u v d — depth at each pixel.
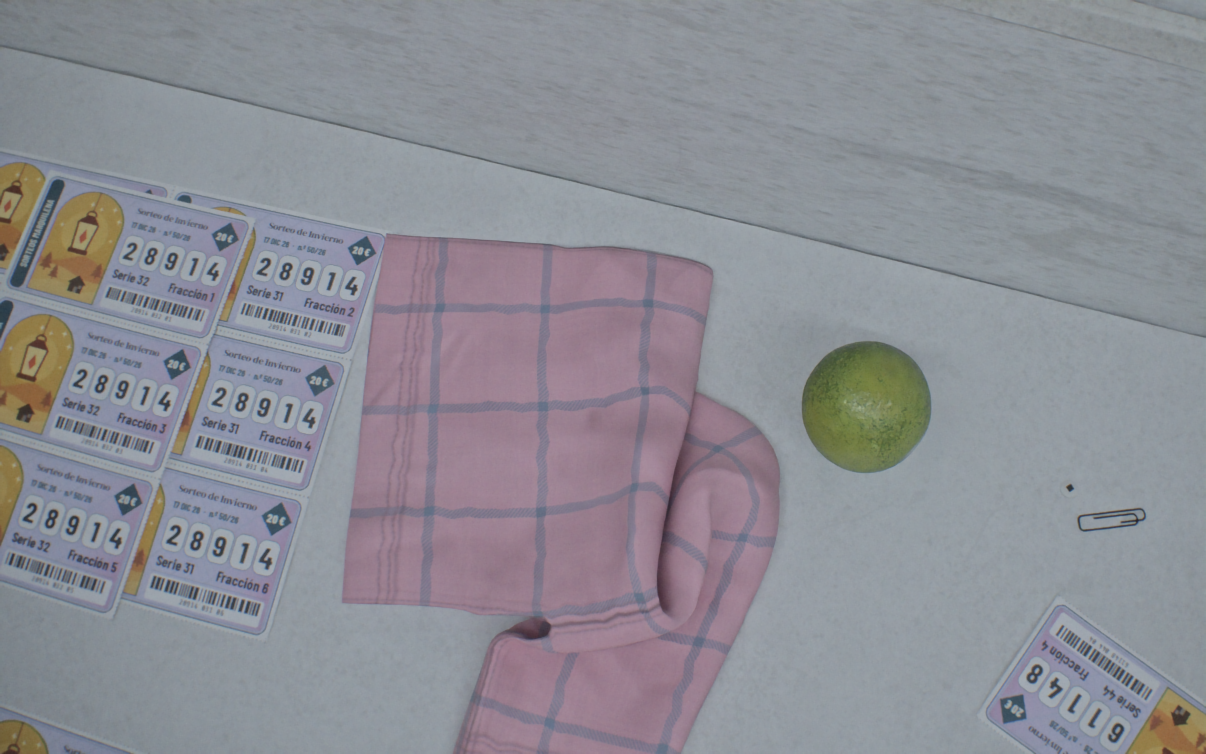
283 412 0.693
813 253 0.740
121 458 0.678
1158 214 0.651
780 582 0.673
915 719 0.650
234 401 0.694
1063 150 0.627
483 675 0.633
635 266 0.720
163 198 0.734
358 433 0.691
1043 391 0.716
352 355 0.705
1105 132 0.609
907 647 0.663
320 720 0.637
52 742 0.624
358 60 0.701
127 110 0.755
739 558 0.663
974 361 0.720
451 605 0.649
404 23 0.664
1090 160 0.629
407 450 0.684
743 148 0.688
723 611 0.656
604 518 0.652
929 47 0.590
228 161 0.745
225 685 0.641
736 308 0.726
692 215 0.745
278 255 0.725
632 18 0.621
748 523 0.661
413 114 0.733
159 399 0.691
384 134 0.757
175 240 0.725
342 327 0.711
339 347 0.707
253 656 0.647
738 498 0.657
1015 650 0.664
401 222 0.736
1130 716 0.653
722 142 0.688
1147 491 0.697
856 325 0.725
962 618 0.669
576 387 0.692
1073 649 0.665
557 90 0.683
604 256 0.724
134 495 0.671
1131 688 0.658
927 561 0.679
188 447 0.684
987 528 0.687
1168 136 0.600
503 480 0.677
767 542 0.665
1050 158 0.635
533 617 0.650
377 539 0.661
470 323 0.711
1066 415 0.711
